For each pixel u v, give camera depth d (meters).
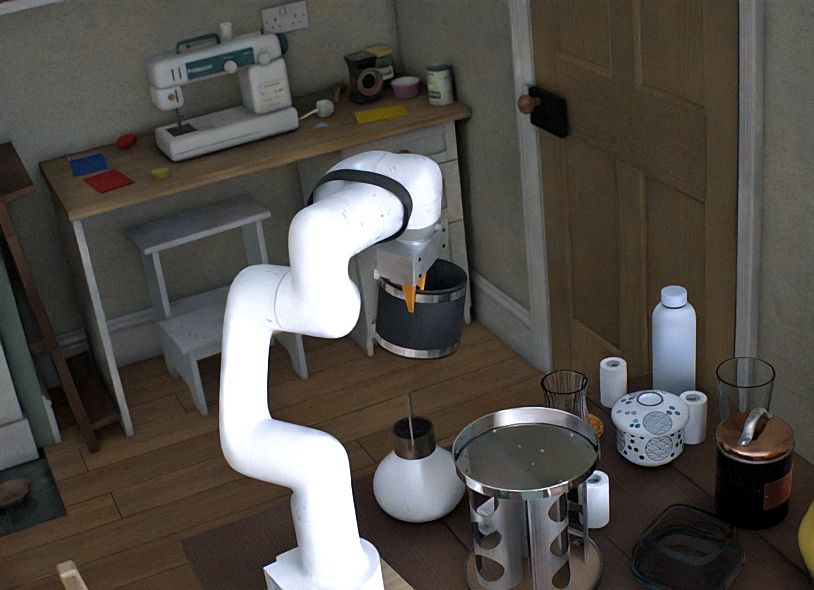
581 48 2.876
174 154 3.321
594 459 1.493
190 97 3.629
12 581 2.919
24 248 3.584
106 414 3.407
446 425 3.356
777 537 1.652
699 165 2.560
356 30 3.777
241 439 1.502
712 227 2.583
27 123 3.442
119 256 3.728
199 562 1.745
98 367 3.678
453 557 1.698
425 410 3.437
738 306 2.561
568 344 3.381
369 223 1.456
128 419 3.452
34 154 3.487
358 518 1.803
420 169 1.576
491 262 3.698
